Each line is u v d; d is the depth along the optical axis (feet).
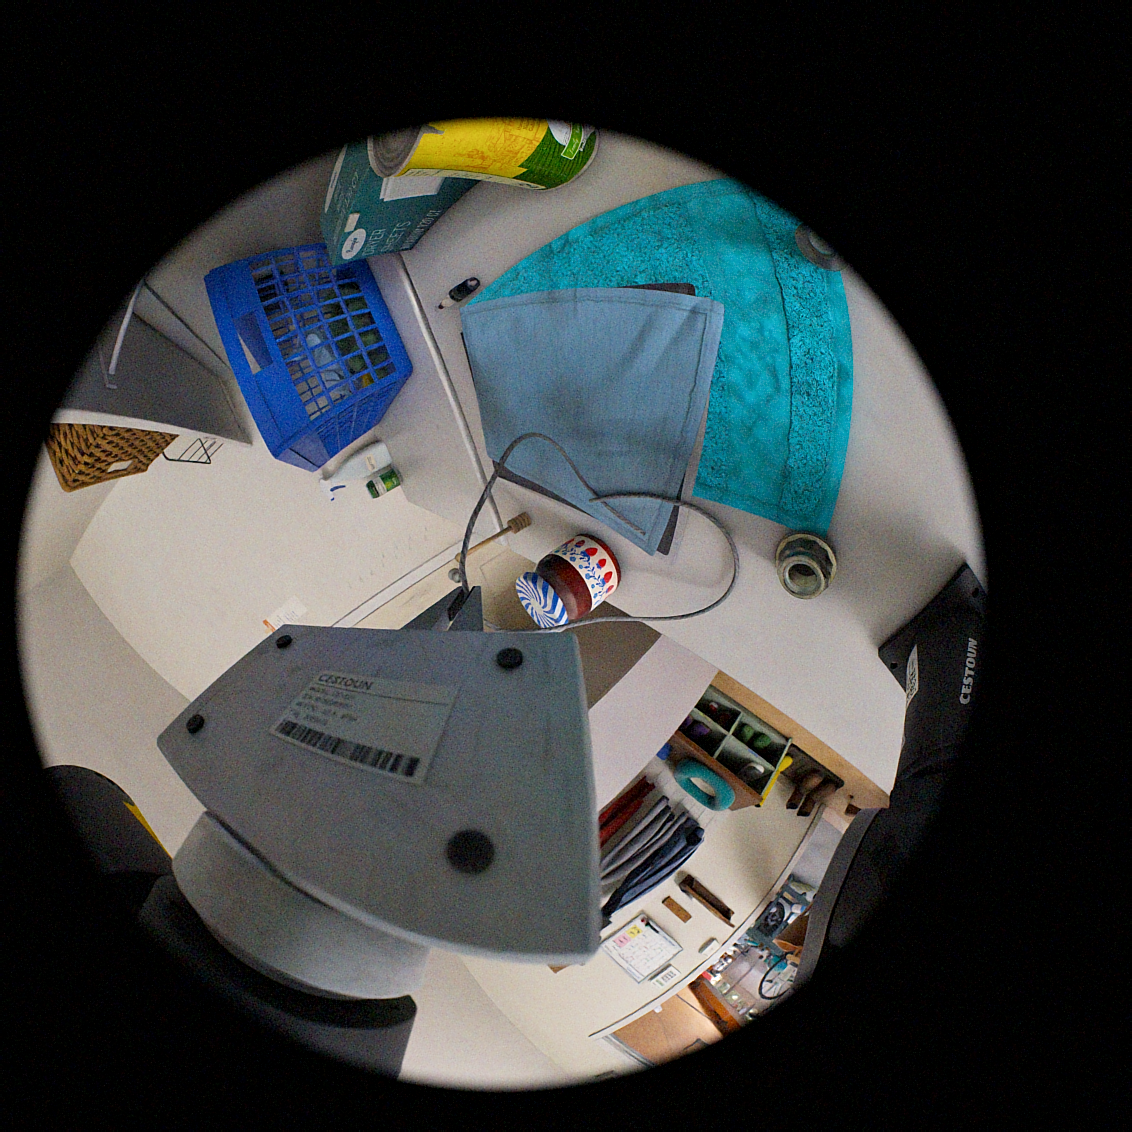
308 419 0.854
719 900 2.090
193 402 0.744
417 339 0.846
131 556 1.290
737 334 0.182
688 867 2.957
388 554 3.521
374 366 0.920
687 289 0.177
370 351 1.050
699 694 2.937
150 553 1.495
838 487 0.187
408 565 3.760
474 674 0.191
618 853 3.447
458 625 0.399
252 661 0.212
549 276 0.316
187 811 1.235
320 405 2.174
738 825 3.081
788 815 2.571
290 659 0.216
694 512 0.496
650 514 0.595
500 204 0.182
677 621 0.729
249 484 2.103
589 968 1.940
